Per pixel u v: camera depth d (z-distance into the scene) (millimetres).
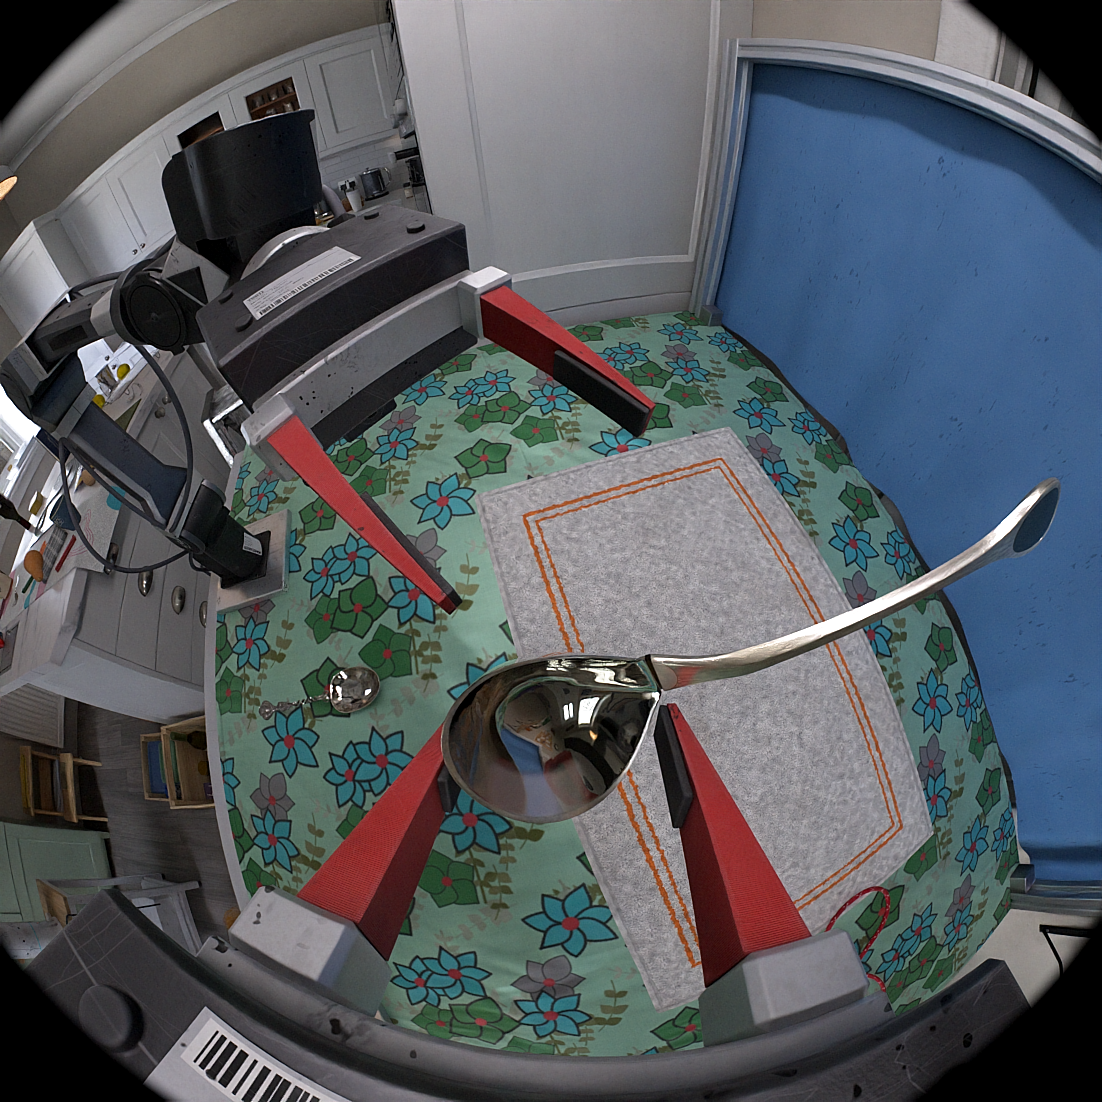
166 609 749
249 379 80
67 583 413
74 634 399
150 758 888
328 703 376
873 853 228
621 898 258
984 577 300
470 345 142
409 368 127
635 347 669
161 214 1060
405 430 587
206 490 357
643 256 665
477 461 541
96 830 663
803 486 489
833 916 198
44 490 652
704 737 337
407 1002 186
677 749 72
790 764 308
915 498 416
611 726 94
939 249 216
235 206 80
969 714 280
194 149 52
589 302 727
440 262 102
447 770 65
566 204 531
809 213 384
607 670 86
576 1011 185
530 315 103
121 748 956
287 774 330
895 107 128
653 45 264
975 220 141
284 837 288
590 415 576
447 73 271
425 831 54
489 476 525
